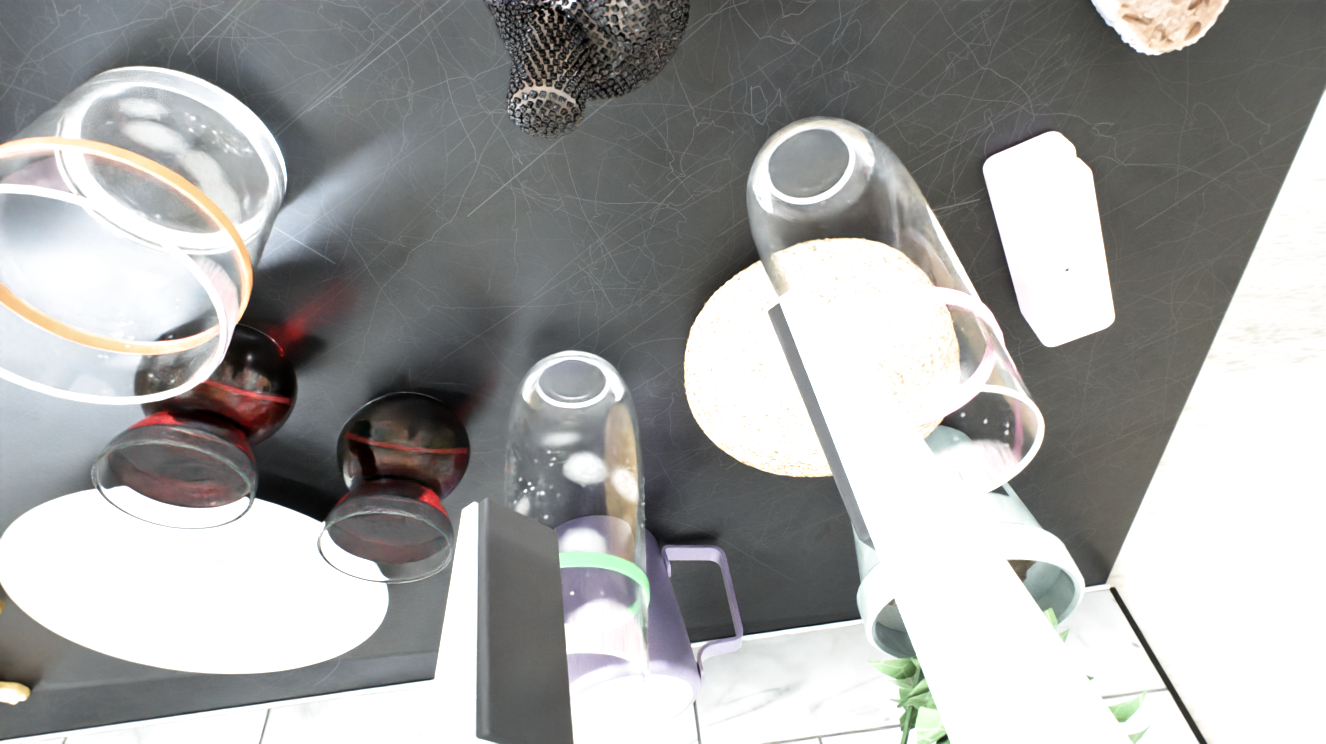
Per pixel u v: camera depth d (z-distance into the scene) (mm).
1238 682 535
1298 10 302
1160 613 576
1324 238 845
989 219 357
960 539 64
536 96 212
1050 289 352
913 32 296
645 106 308
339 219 331
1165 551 611
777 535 512
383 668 588
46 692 574
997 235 363
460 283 358
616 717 439
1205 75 317
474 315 371
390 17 278
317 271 347
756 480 471
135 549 459
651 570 464
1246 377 723
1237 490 640
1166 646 558
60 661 547
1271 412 691
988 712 52
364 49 285
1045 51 305
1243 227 371
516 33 229
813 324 84
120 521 441
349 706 601
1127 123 329
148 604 498
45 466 416
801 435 342
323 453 426
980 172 340
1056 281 349
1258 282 810
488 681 89
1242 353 744
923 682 371
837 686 562
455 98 300
